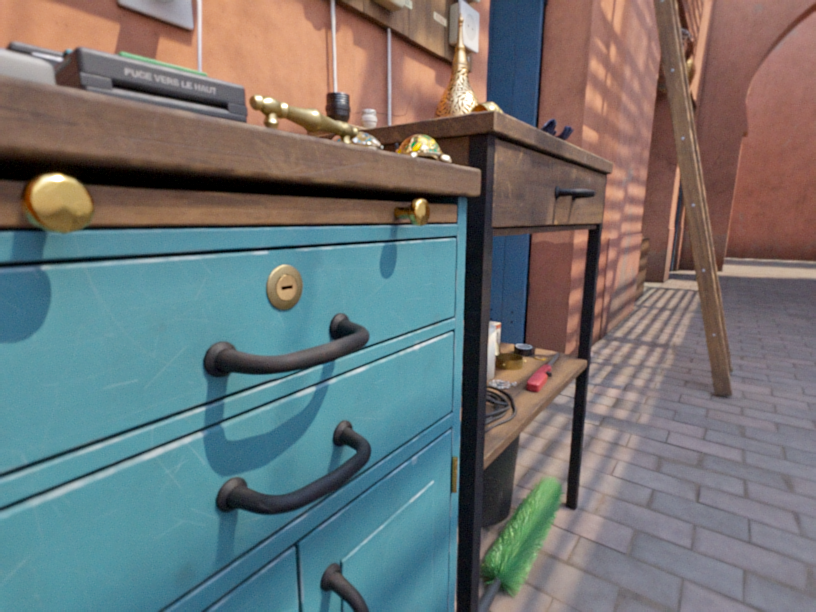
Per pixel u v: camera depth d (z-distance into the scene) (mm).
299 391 311
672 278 5544
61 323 192
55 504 198
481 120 511
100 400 208
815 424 1635
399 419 412
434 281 433
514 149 571
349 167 304
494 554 902
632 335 2846
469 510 615
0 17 425
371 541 394
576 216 830
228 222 249
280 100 683
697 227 1817
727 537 1049
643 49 2751
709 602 871
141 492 228
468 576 635
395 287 383
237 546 281
